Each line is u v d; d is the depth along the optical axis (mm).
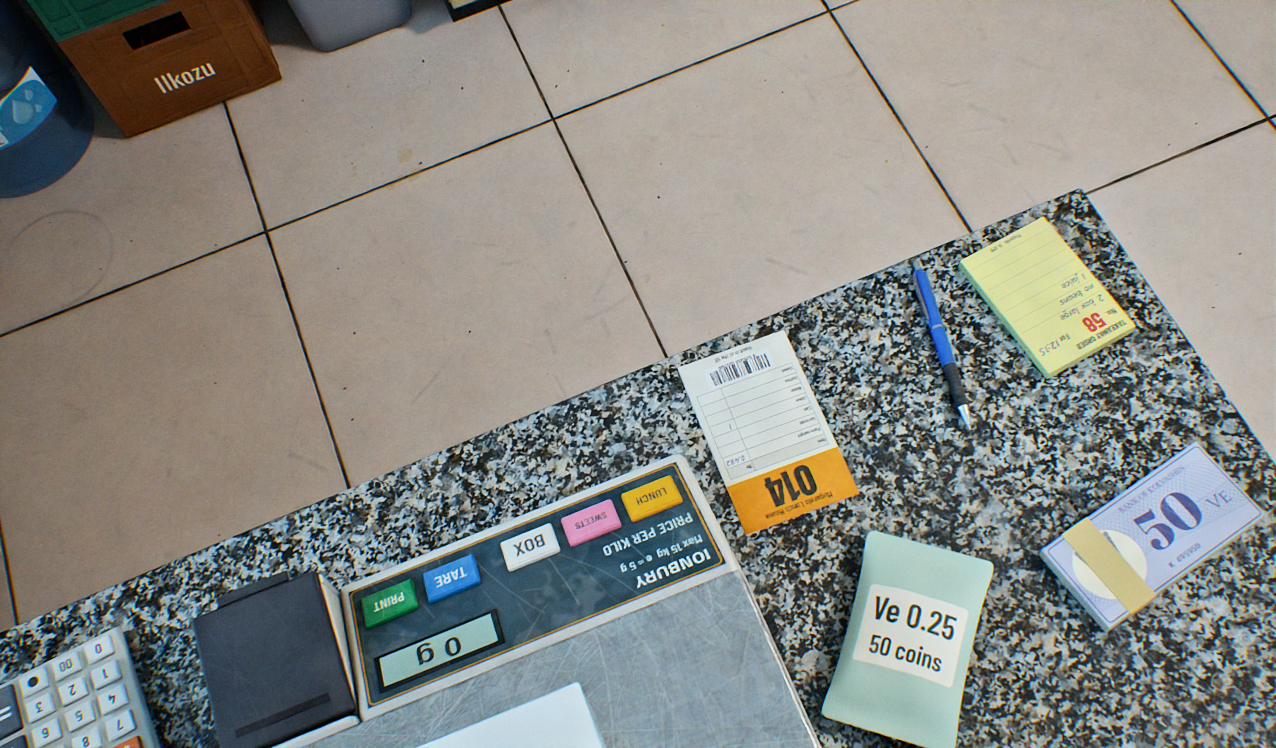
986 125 2152
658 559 829
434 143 2253
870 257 2063
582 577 833
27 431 2081
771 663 761
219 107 2340
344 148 2269
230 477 2007
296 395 2059
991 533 896
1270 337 1932
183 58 2215
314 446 2016
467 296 2108
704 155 2183
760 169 2159
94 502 2012
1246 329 1942
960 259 994
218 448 2032
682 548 831
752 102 2222
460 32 2359
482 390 2029
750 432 947
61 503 2017
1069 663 852
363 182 2232
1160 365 938
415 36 2366
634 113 2238
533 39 2334
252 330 2122
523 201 2180
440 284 2124
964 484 914
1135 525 876
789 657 872
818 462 931
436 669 805
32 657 928
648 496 868
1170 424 918
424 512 947
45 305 2186
